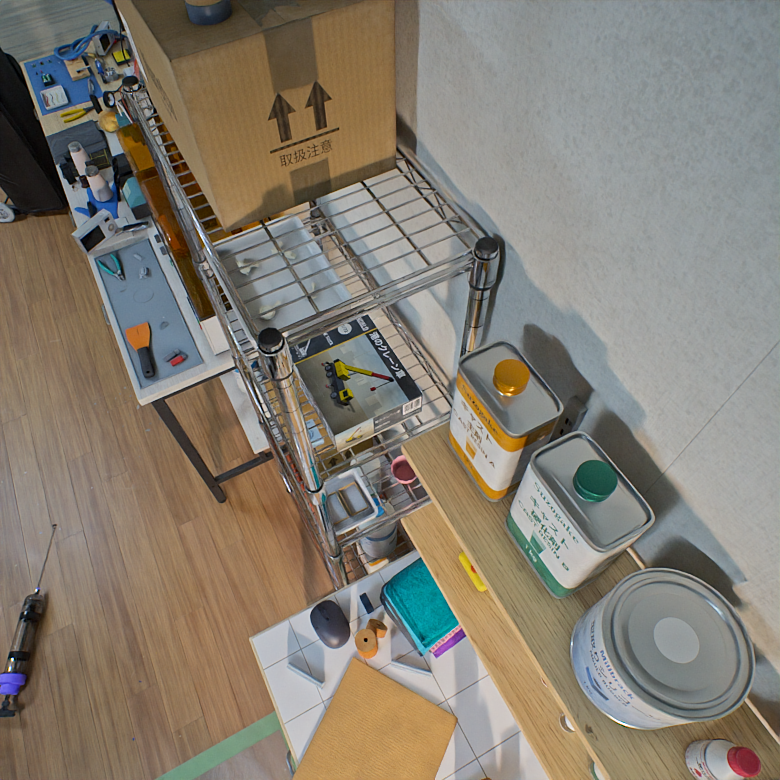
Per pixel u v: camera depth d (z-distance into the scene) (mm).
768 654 530
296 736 1047
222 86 557
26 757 1715
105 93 2153
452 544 935
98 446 2269
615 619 508
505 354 608
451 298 835
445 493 706
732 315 413
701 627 503
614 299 519
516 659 840
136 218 1829
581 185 496
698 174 390
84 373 2466
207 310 1424
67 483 2191
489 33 522
